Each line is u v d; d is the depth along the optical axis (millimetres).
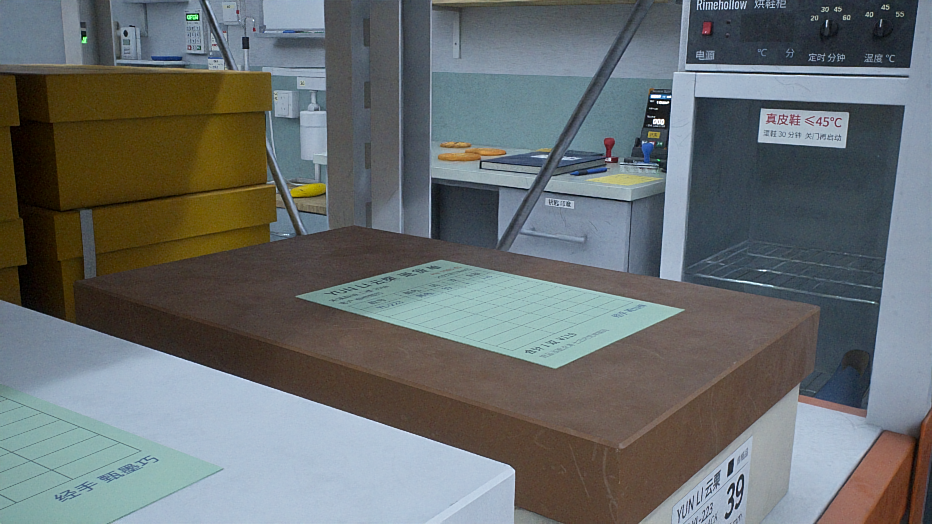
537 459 289
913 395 510
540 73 2426
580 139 2387
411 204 759
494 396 306
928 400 511
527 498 294
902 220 498
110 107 646
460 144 2484
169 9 3318
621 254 1829
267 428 241
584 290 442
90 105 634
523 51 2446
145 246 687
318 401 349
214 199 726
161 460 220
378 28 698
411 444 232
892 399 517
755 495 400
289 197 839
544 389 313
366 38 757
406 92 741
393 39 691
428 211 750
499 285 450
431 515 197
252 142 761
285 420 246
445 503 202
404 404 321
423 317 394
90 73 635
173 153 700
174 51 3344
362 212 757
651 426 285
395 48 691
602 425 283
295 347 353
